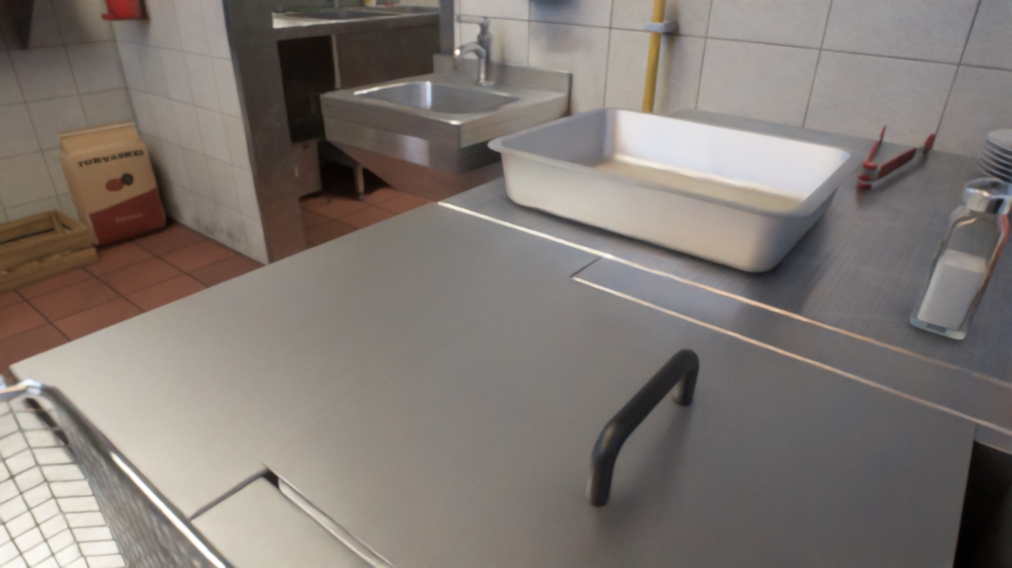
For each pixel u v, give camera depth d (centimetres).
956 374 40.4
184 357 40.7
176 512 16.1
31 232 257.2
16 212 254.1
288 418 35.6
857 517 29.8
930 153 89.0
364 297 48.3
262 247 248.8
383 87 139.3
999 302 49.3
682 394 36.8
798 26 102.7
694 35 113.9
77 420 19.2
